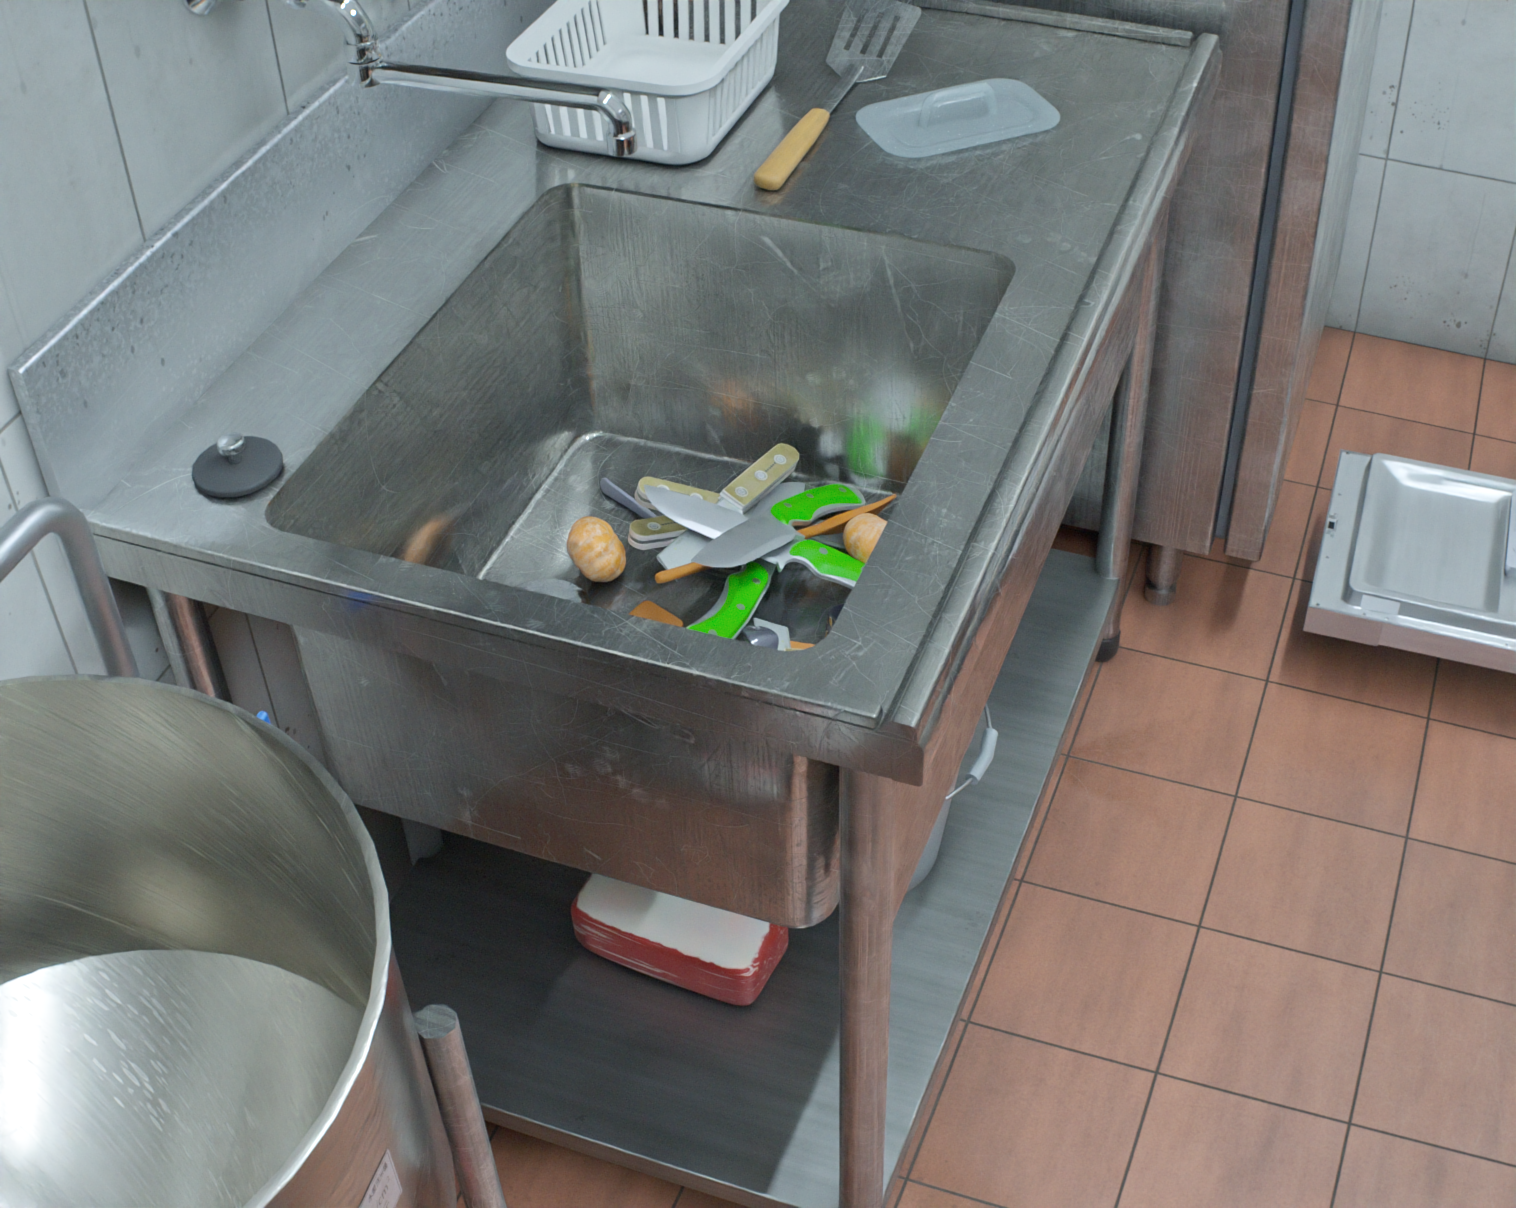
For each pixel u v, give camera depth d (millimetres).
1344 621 2174
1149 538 2296
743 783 1319
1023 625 2192
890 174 1654
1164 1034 1939
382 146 1621
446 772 1443
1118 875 2097
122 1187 1231
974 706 1564
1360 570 2190
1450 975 1970
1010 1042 1943
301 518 1405
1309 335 2241
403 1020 978
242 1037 1238
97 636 1138
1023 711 2093
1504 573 2188
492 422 1671
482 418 1650
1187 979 1989
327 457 1420
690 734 1306
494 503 1713
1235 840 2125
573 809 1413
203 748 1095
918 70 1799
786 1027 1803
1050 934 2042
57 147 1251
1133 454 2119
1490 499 2303
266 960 1237
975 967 1848
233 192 1432
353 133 1572
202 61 1378
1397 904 2045
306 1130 1210
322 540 1442
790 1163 1693
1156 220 1619
